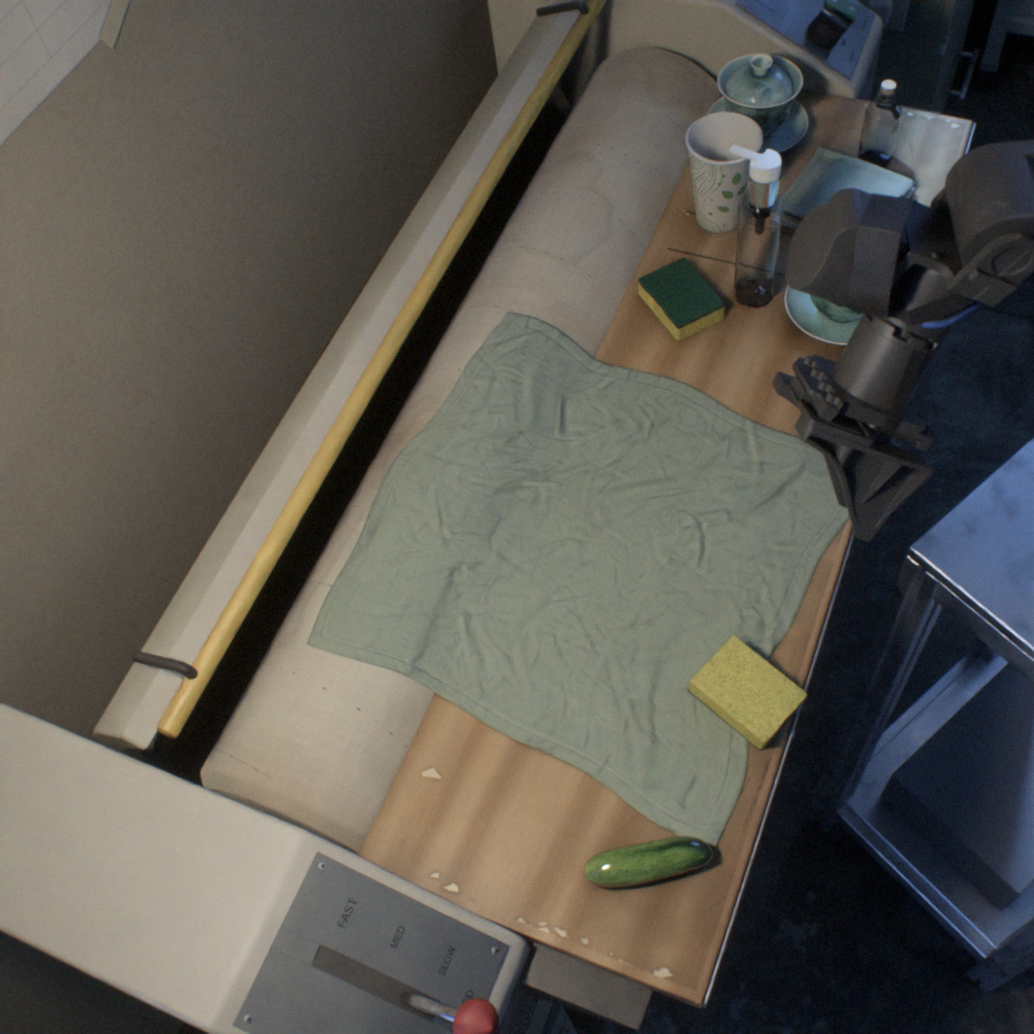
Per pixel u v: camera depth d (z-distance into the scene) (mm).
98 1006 1351
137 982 784
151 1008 1481
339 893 819
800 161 1267
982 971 1579
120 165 982
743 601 992
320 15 1199
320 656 964
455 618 1002
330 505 1169
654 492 1059
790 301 1143
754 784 908
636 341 1156
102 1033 1377
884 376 750
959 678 1744
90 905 815
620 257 1198
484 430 1072
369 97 1345
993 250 658
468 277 1326
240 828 835
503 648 993
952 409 2181
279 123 1188
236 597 921
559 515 1057
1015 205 649
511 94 1243
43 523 1023
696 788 911
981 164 674
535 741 943
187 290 1125
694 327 1145
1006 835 1517
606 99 1302
